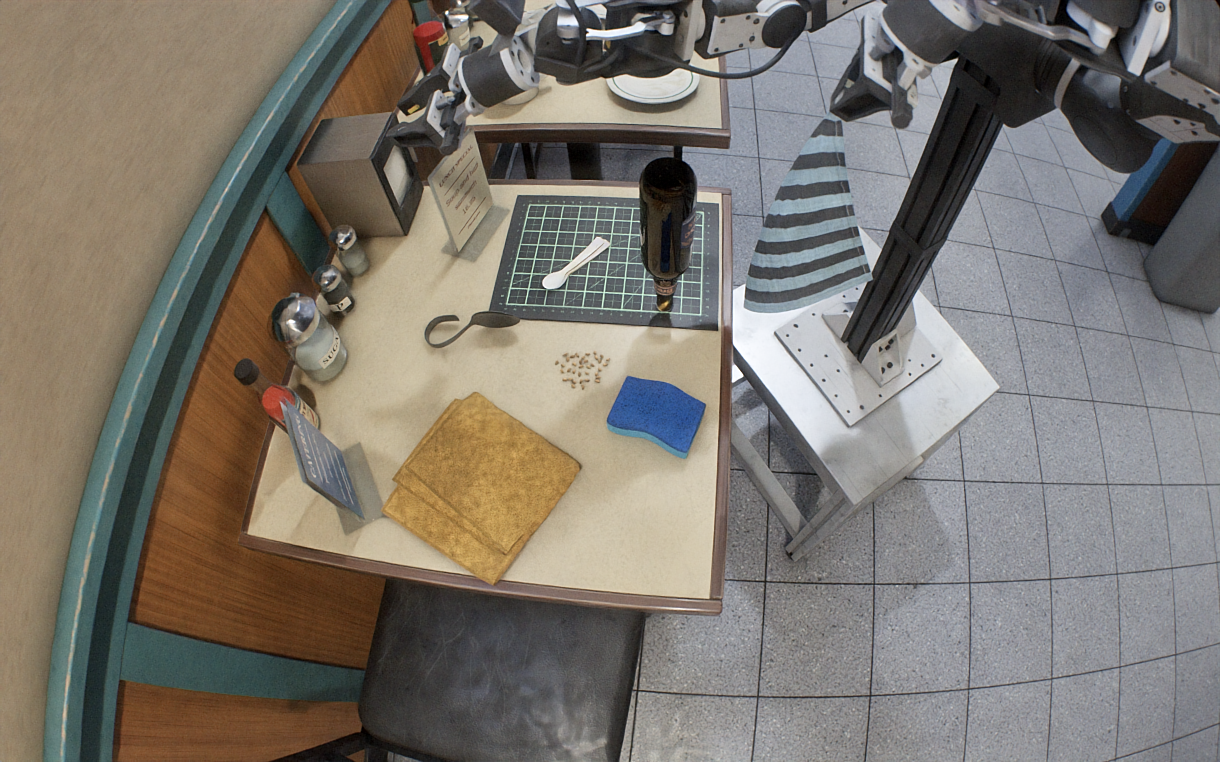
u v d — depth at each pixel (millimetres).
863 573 1377
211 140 643
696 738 1241
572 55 494
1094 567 1309
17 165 350
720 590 669
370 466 753
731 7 495
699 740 1239
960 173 648
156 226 575
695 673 1307
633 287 842
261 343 813
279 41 732
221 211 646
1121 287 1695
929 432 1023
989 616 1296
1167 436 1444
